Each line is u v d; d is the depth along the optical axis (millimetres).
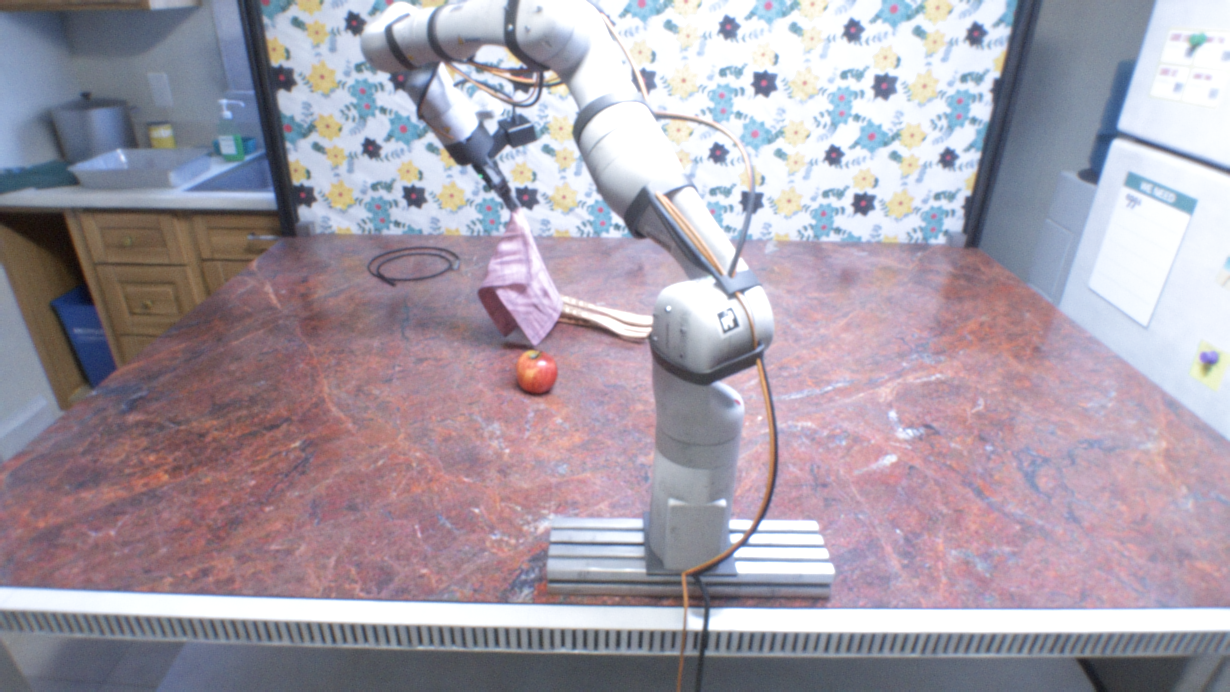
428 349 1332
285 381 1220
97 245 2123
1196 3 1326
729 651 789
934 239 1911
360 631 779
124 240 2080
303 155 1825
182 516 911
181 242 2117
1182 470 1022
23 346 2289
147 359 1283
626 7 1654
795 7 1649
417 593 805
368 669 1398
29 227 2274
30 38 2264
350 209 1892
